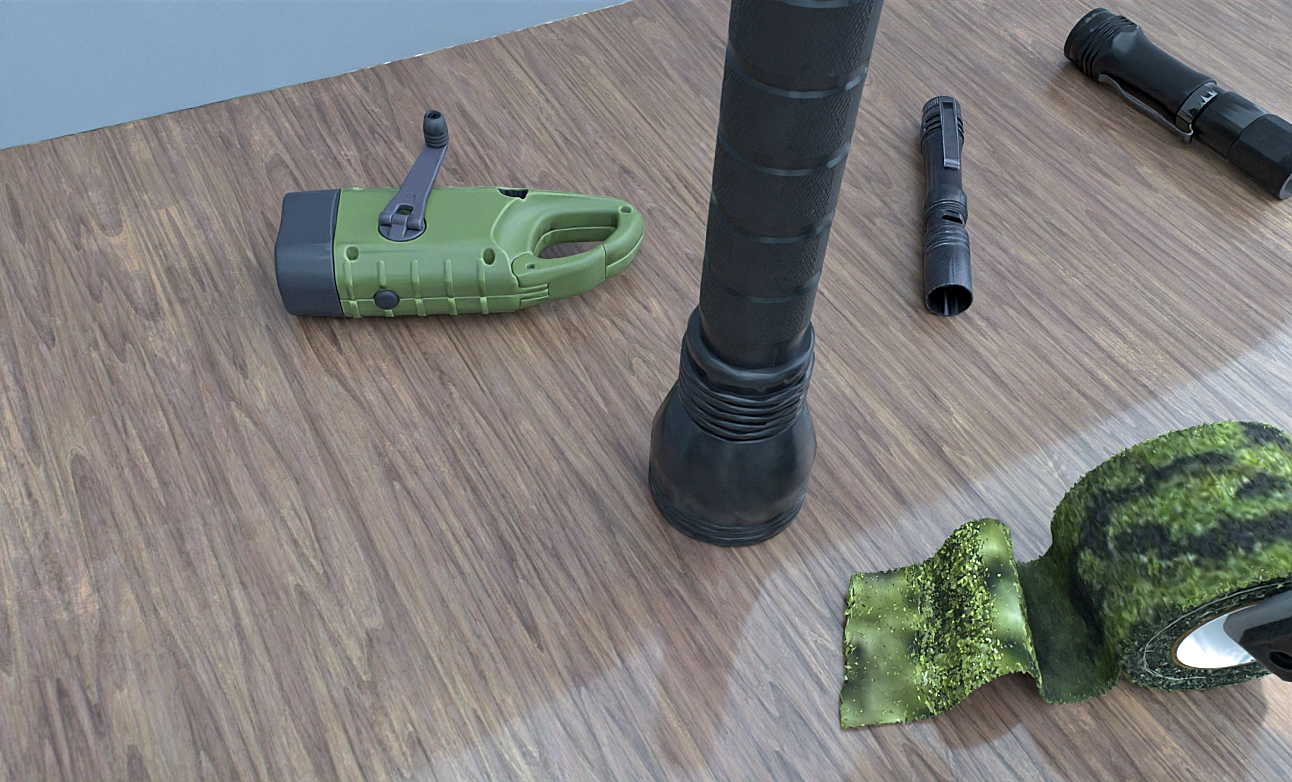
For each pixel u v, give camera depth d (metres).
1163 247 0.477
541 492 0.380
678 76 0.544
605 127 0.515
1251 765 0.331
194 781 0.313
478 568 0.359
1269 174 0.492
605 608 0.352
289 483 0.377
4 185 0.466
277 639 0.340
